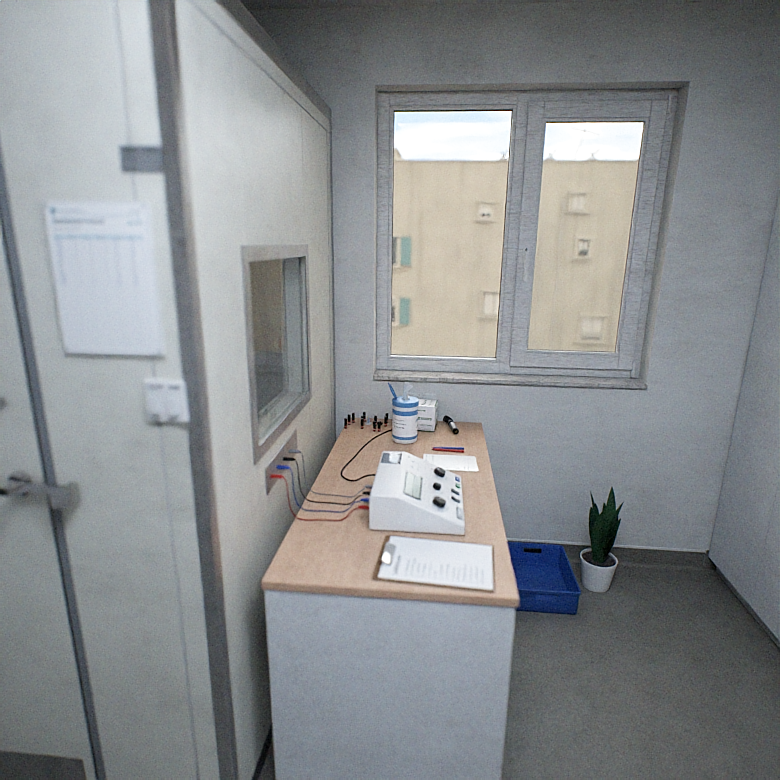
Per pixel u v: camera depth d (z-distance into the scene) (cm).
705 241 238.3
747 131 225.6
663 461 266.7
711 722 190.2
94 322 114.1
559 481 274.6
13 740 149.8
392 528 165.7
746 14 214.8
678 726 188.5
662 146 239.8
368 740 152.9
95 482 125.3
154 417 118.5
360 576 144.0
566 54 224.3
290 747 156.3
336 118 239.0
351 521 172.2
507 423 269.0
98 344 115.4
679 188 233.7
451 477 193.9
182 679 138.4
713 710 195.1
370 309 260.2
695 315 247.0
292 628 145.1
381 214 258.6
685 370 254.0
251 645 157.4
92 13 98.8
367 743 153.2
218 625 132.6
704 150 228.9
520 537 285.0
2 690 145.2
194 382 116.1
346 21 228.6
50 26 100.1
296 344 212.2
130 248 109.2
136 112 102.7
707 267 241.1
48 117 104.5
